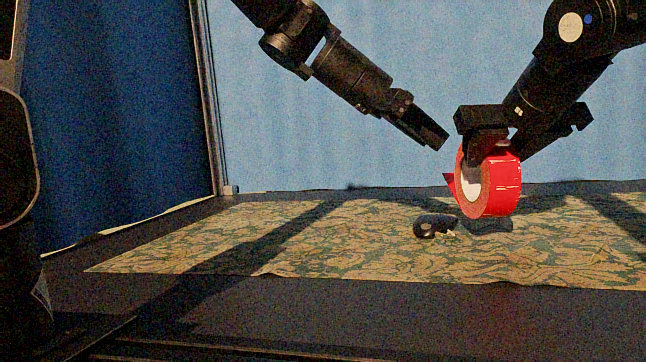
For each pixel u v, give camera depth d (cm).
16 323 30.7
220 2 120.1
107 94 93.3
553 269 50.6
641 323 37.9
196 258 67.0
